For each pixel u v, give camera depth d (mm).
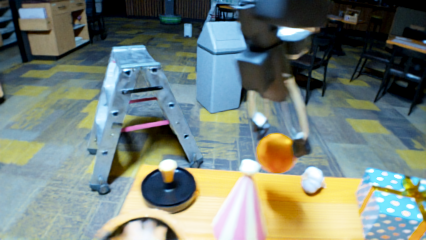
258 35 301
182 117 1508
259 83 323
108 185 1457
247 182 418
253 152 1943
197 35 5855
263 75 316
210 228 487
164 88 1365
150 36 5448
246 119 2406
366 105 2909
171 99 1417
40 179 1515
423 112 2866
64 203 1373
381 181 511
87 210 1350
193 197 531
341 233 489
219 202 547
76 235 1203
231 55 2242
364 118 2598
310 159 1911
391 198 466
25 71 3195
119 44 4676
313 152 1995
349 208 550
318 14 256
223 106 2476
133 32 5749
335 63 4504
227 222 447
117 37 5205
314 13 251
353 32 7757
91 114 2292
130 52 1506
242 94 2938
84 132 2025
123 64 1297
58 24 3488
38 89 2706
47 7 3242
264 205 548
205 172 630
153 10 7511
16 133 1928
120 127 1353
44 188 1453
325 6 257
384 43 7229
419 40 3486
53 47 3529
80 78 3061
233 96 2482
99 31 4548
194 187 542
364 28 7663
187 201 513
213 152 1909
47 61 3604
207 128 2212
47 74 3129
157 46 4691
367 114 2691
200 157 1735
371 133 2325
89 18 4353
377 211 448
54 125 2082
